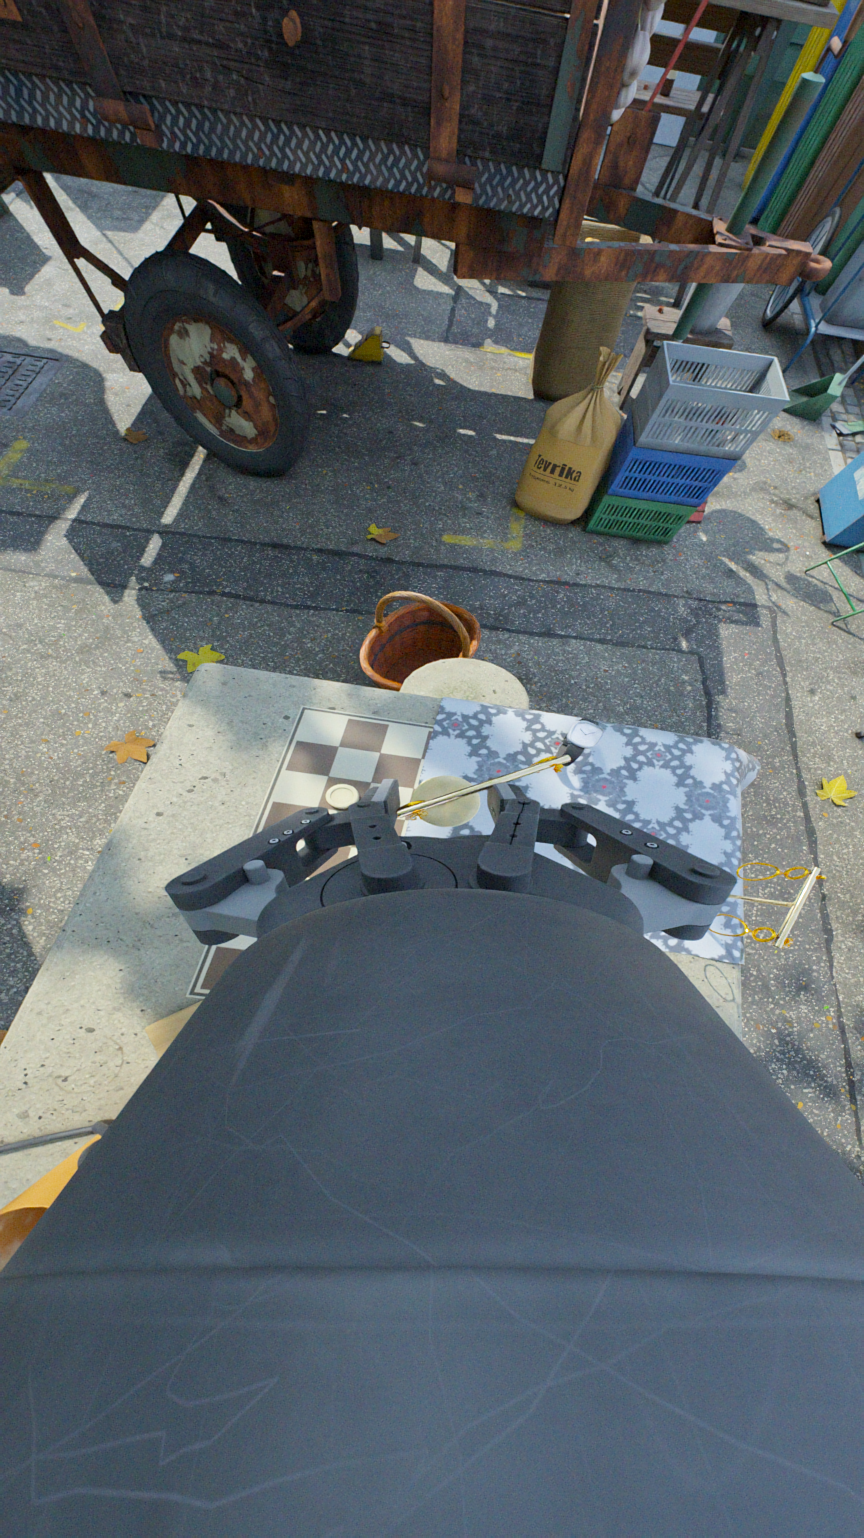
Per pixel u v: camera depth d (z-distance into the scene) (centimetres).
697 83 260.3
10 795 104.7
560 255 100.8
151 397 156.7
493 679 78.1
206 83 65.3
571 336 153.7
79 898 33.5
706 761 42.2
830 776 128.0
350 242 141.5
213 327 107.1
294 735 39.5
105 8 60.0
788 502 169.5
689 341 154.6
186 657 120.8
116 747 110.7
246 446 137.9
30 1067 29.4
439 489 154.1
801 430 186.9
